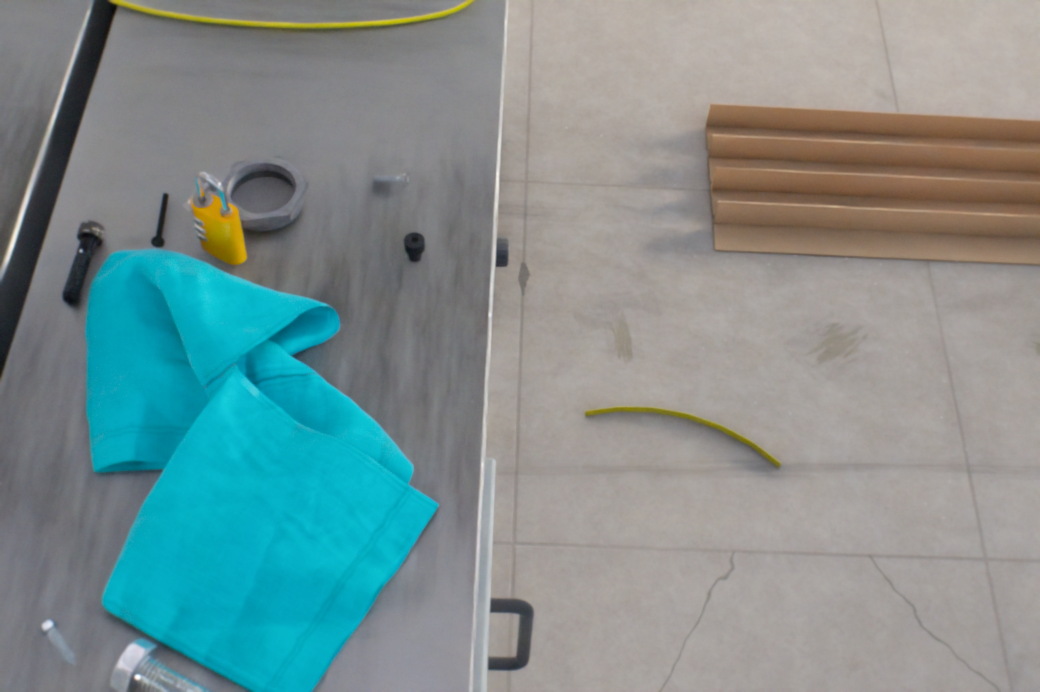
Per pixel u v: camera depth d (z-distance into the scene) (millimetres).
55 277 835
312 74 956
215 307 792
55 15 974
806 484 1654
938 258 1882
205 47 965
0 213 862
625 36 2118
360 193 893
